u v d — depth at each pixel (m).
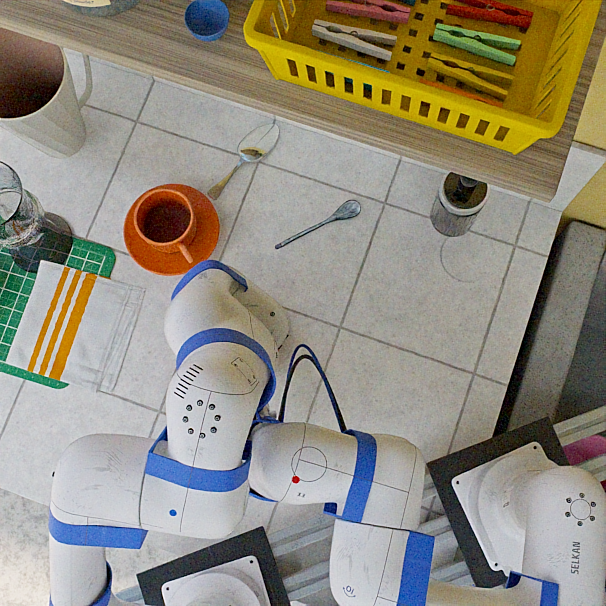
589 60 0.715
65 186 1.207
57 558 0.718
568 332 1.159
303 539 1.061
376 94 0.671
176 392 0.671
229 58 0.726
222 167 1.206
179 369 0.689
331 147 1.208
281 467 0.731
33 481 1.117
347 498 0.736
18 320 1.163
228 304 0.789
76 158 1.216
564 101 0.611
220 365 0.676
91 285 1.167
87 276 1.171
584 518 0.778
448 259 1.166
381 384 1.131
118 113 1.229
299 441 0.738
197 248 1.169
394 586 0.730
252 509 1.100
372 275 1.165
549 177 0.694
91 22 0.737
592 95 0.887
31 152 1.220
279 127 1.217
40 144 1.138
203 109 1.227
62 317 1.157
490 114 0.612
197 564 1.052
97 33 0.735
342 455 0.738
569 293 1.171
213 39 0.717
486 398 1.123
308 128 1.207
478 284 1.157
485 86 0.697
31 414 1.136
